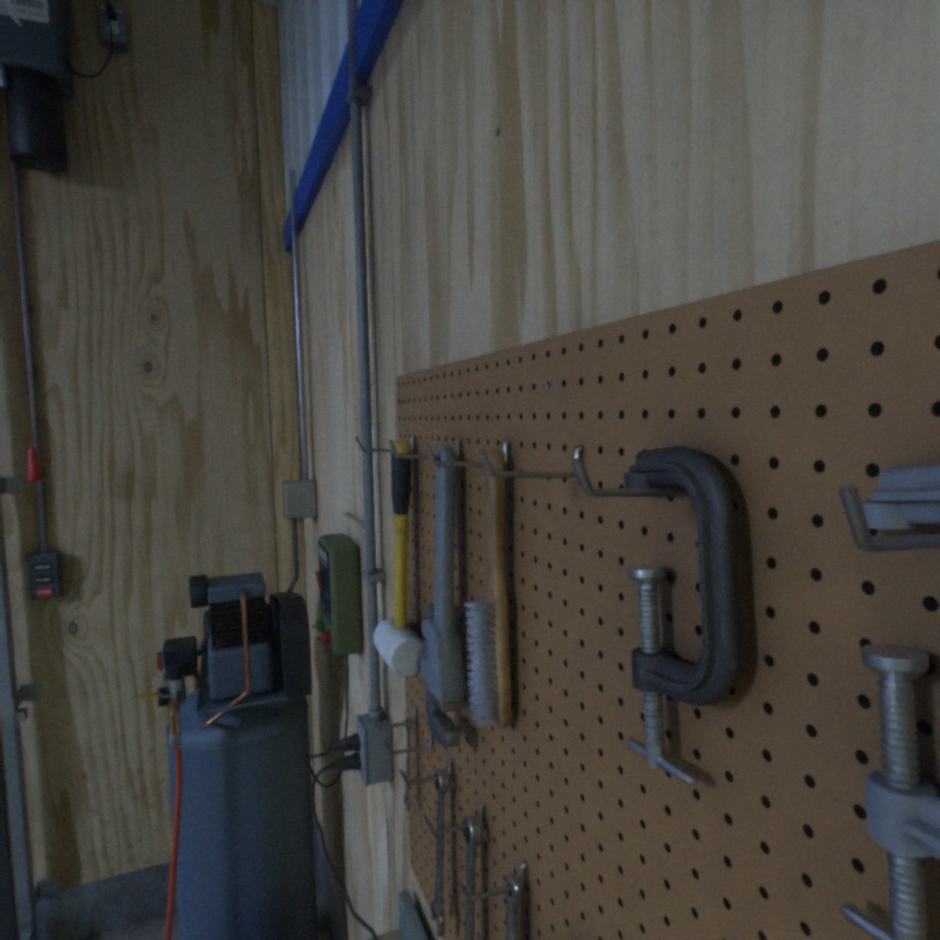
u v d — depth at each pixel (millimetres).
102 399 2118
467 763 742
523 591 580
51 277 2038
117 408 2137
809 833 302
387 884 1340
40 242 2020
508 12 624
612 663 451
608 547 448
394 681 1195
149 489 2192
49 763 2137
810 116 321
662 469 353
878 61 287
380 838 1382
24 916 2048
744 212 363
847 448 274
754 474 323
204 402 2239
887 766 243
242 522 2318
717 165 380
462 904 785
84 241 2065
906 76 276
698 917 379
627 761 440
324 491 1878
